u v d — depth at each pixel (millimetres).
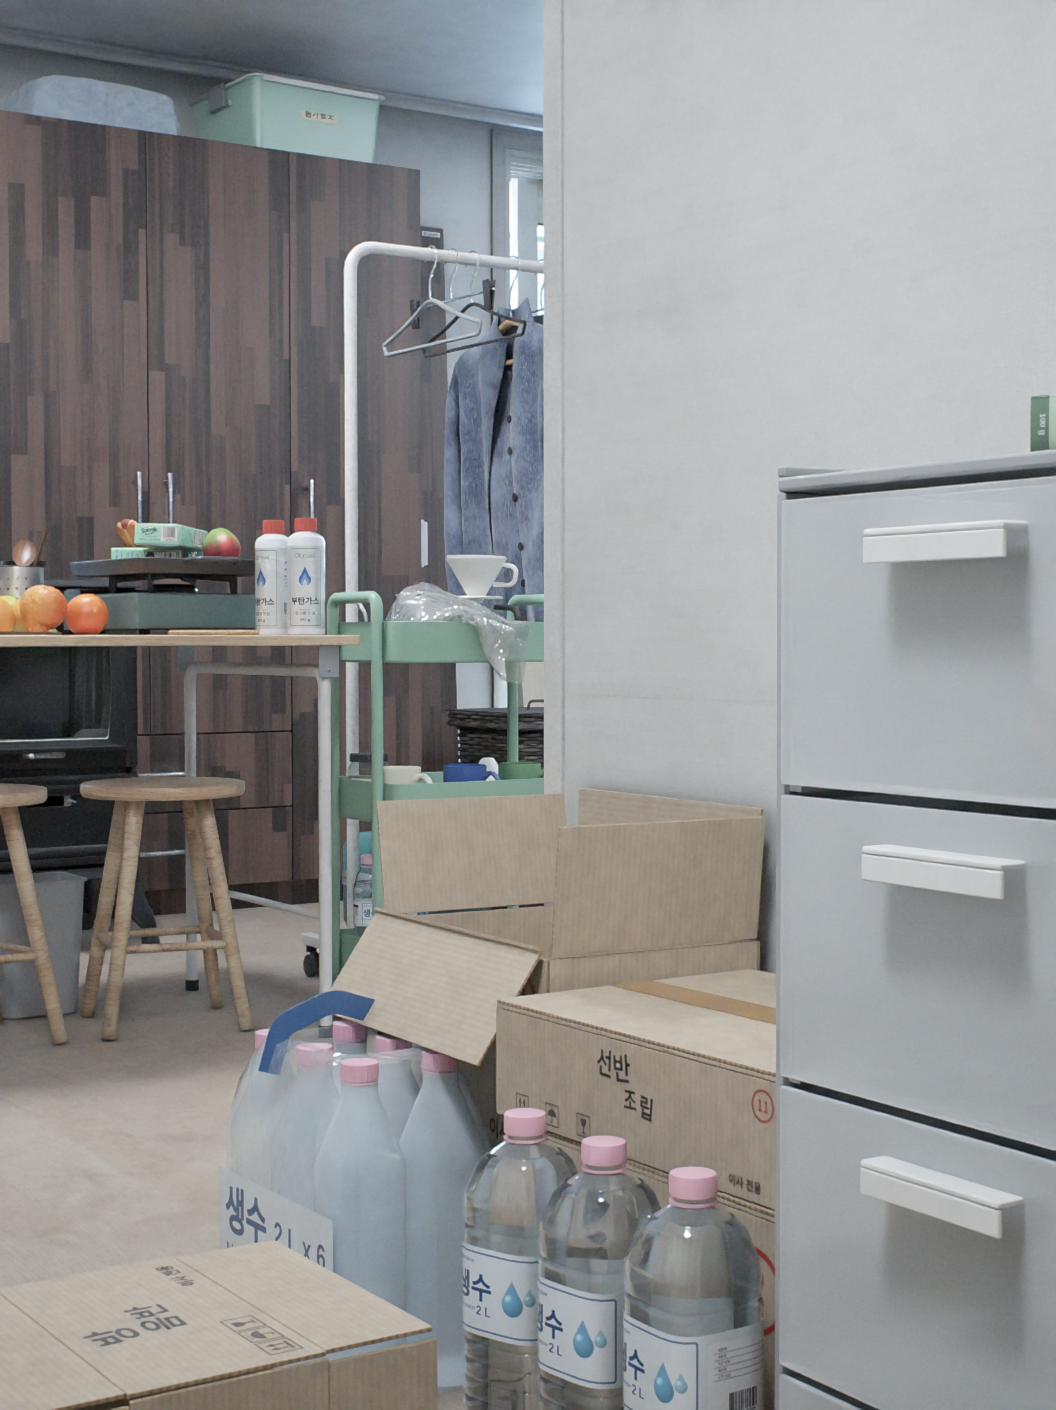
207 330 5270
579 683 2336
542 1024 1798
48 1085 3272
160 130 5307
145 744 5208
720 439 2112
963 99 1814
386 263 5550
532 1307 1665
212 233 5270
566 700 2359
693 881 1980
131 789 3637
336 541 5491
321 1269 1646
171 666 5241
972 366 1811
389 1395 1483
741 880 2011
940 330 1843
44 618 3665
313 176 5423
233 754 5343
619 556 2266
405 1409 1491
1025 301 1757
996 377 1787
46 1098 3179
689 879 1977
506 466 4325
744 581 2084
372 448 5543
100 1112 3085
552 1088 1787
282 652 5412
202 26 5396
